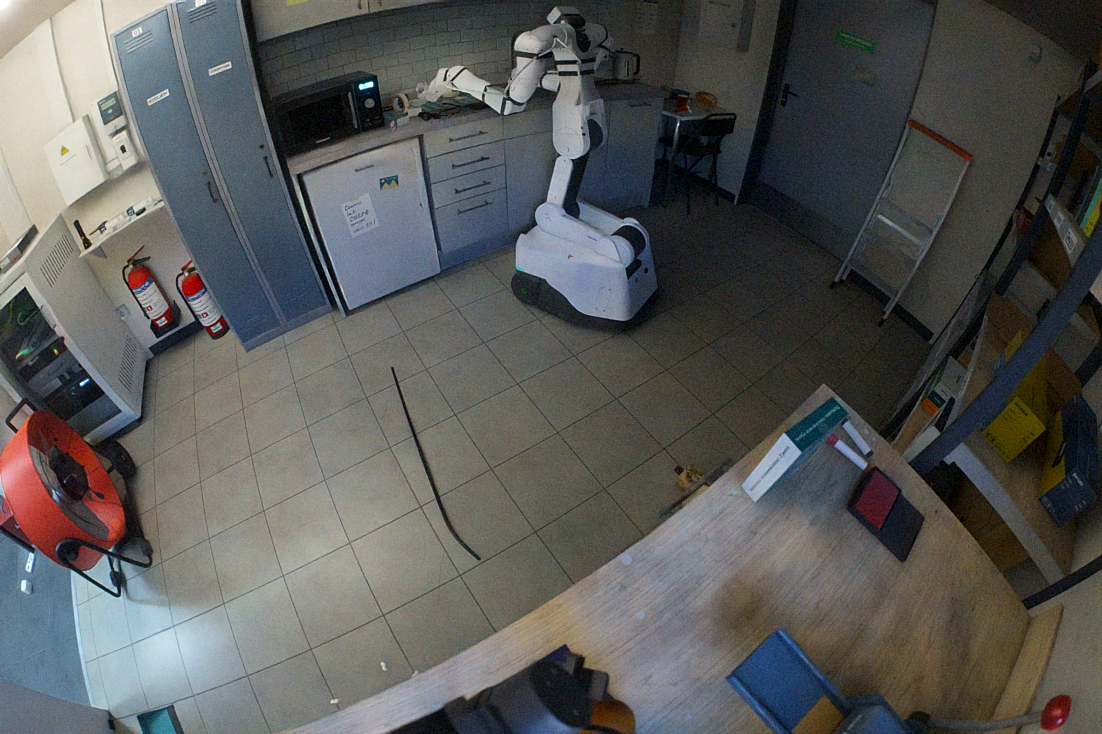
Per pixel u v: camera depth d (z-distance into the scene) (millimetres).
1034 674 232
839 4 1543
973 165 1354
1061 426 461
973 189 1424
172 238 1668
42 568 972
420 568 1325
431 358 1946
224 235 1517
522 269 1979
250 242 1625
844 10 1547
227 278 1652
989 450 506
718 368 1921
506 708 228
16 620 696
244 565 1260
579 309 1962
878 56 1574
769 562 515
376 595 1251
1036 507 412
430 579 1302
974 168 1357
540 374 1888
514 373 1891
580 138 1528
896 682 364
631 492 1524
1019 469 470
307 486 1502
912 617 424
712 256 2536
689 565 520
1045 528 380
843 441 641
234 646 1051
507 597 1273
